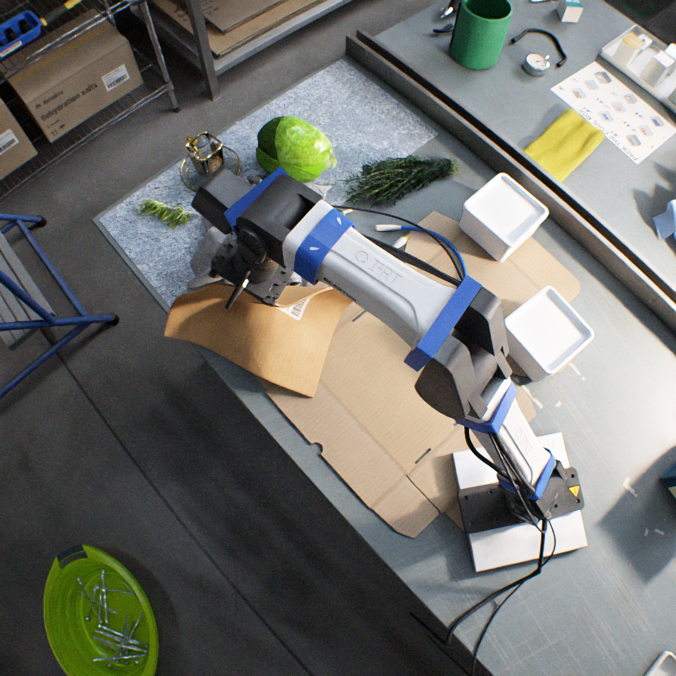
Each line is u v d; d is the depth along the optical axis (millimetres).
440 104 1056
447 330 493
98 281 1910
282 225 530
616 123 1121
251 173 1046
